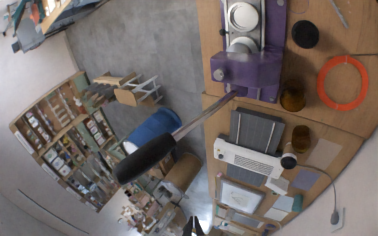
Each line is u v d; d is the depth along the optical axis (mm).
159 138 220
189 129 246
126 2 1399
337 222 354
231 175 865
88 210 4198
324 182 564
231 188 981
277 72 270
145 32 1588
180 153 2902
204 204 4092
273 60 262
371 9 127
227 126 705
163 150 214
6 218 1349
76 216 3779
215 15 404
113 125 3923
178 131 238
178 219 5702
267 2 294
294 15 286
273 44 363
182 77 1765
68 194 3498
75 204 3733
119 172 186
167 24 1396
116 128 3929
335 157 466
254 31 359
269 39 360
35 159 2400
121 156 2752
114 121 3708
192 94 1854
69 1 739
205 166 2734
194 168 2571
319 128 454
